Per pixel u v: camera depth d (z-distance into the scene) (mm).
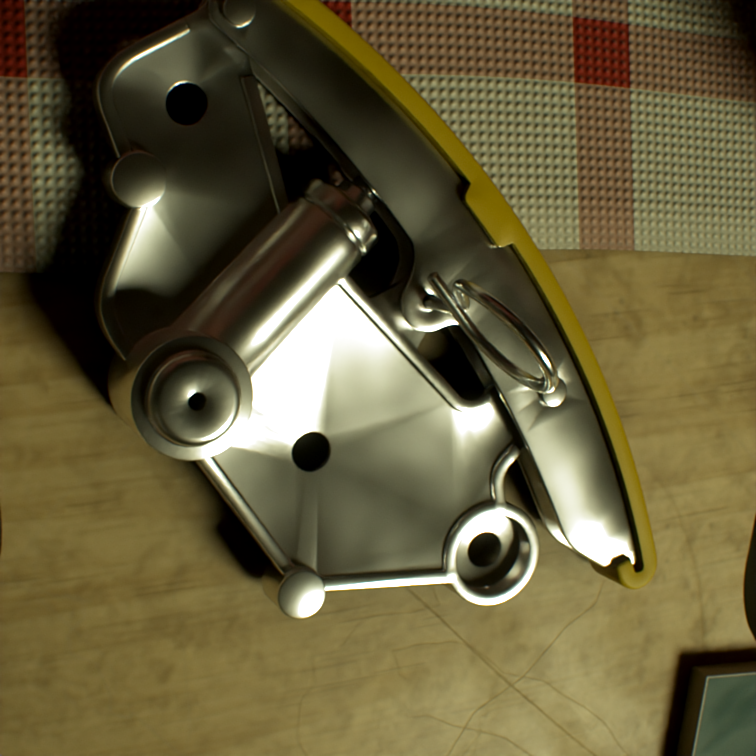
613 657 202
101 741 175
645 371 195
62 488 167
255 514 168
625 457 184
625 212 188
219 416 153
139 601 174
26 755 172
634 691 205
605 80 183
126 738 176
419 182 167
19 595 168
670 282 194
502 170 180
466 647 193
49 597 169
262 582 175
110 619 173
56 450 166
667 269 194
